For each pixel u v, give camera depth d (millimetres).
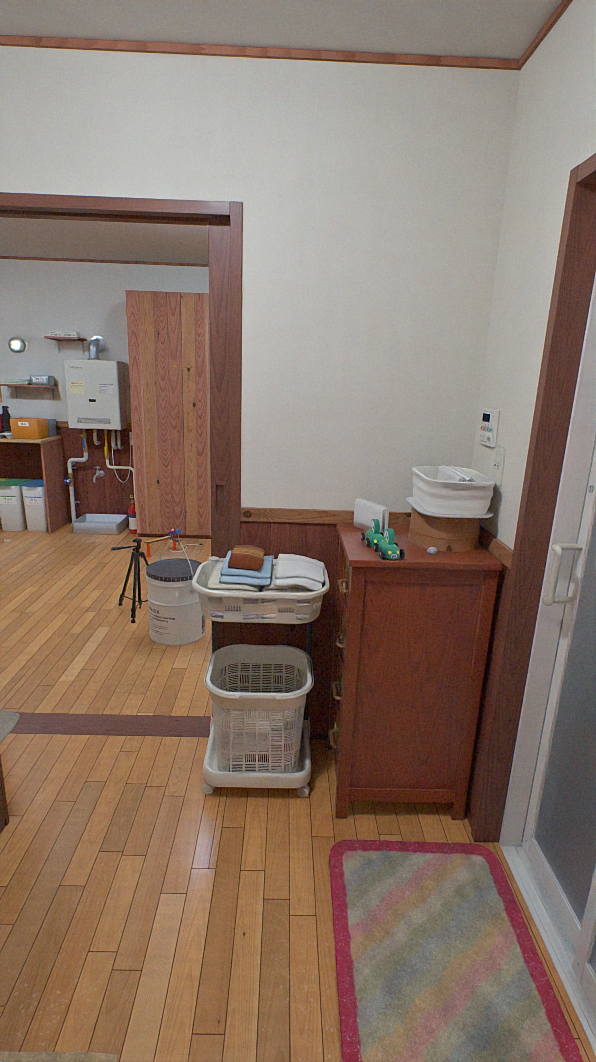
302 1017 1295
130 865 1679
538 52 1540
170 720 2388
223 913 1539
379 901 1578
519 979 1383
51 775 2040
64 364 4807
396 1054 1220
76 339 4827
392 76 1662
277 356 1881
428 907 1565
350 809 1928
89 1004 1306
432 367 1897
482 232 1783
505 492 1682
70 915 1518
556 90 1427
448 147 1715
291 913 1546
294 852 1745
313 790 2011
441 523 1713
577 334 1372
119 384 4905
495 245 1794
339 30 1539
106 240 4095
